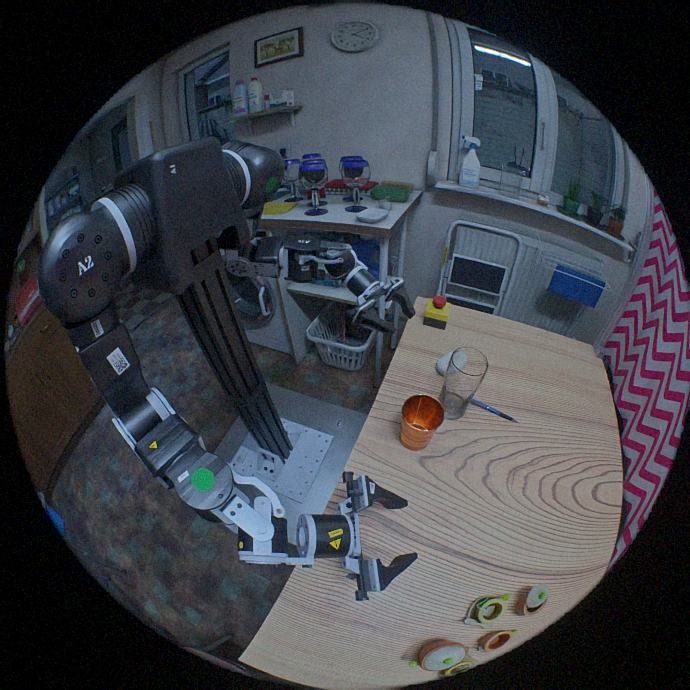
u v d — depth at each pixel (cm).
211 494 23.3
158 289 27.5
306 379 157.1
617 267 101.7
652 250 38.3
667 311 32.5
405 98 98.0
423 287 171.7
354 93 103.6
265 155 33.1
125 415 26.7
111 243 17.7
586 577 23.4
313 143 131.7
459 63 75.8
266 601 73.9
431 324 78.5
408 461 50.8
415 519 42.4
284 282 128.5
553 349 70.6
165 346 181.7
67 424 107.6
